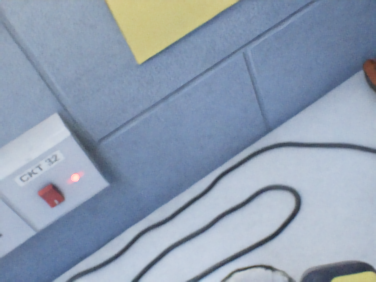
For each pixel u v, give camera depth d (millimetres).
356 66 735
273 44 632
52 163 517
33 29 475
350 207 597
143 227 668
